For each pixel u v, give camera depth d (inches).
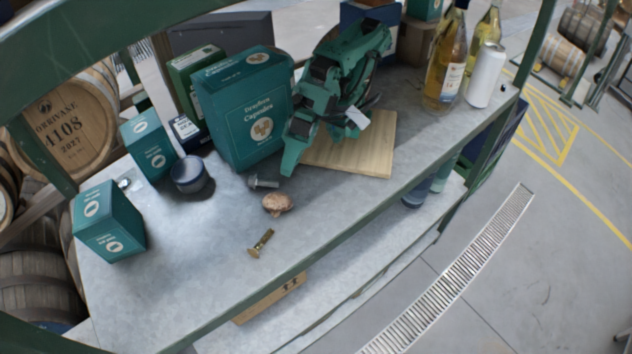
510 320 47.15
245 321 32.52
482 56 21.54
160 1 4.34
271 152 22.06
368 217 19.17
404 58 30.15
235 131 18.35
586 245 54.75
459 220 62.38
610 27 122.24
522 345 43.53
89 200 14.60
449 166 37.83
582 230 57.52
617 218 58.25
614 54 71.67
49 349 7.69
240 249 17.41
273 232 17.78
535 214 61.85
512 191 66.57
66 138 25.69
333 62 15.24
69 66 3.90
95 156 29.80
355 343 47.82
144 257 17.02
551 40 96.79
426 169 20.95
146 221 18.73
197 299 15.42
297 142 16.45
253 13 71.44
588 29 113.56
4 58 2.83
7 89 3.17
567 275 50.92
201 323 14.55
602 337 39.92
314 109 16.00
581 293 47.56
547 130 81.60
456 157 36.61
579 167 70.99
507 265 54.57
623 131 83.49
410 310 51.56
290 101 19.99
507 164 72.30
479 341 45.59
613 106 95.34
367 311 51.44
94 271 16.23
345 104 18.14
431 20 27.98
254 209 19.17
